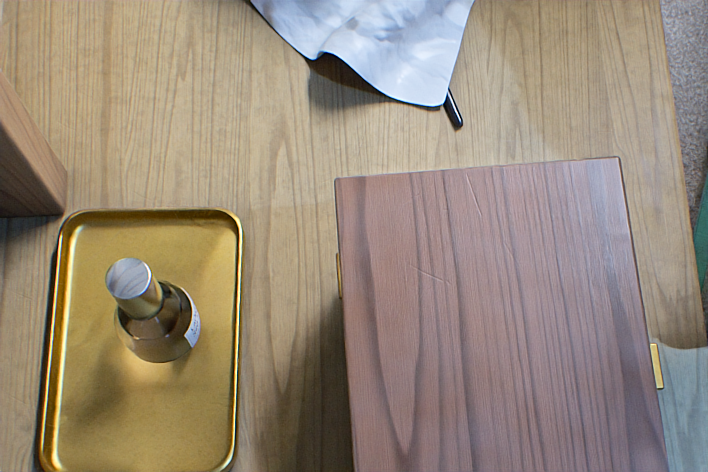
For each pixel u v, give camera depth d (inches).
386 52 29.70
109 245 28.96
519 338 23.27
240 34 31.25
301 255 29.25
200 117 30.39
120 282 24.74
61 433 27.37
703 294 62.10
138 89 30.59
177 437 27.45
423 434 22.55
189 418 27.61
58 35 31.02
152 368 27.97
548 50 31.47
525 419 22.73
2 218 29.25
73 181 29.66
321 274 29.10
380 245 23.80
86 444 27.31
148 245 29.00
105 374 27.88
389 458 22.37
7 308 28.49
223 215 29.09
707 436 28.14
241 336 28.17
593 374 23.08
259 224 29.48
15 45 30.87
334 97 30.74
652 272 29.48
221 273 28.84
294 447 27.65
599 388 22.99
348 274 23.57
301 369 28.28
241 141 30.21
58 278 28.14
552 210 24.21
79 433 27.39
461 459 22.42
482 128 30.62
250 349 28.39
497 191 24.30
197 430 27.53
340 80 30.91
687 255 29.67
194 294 28.63
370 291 23.47
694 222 63.45
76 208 29.42
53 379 27.59
